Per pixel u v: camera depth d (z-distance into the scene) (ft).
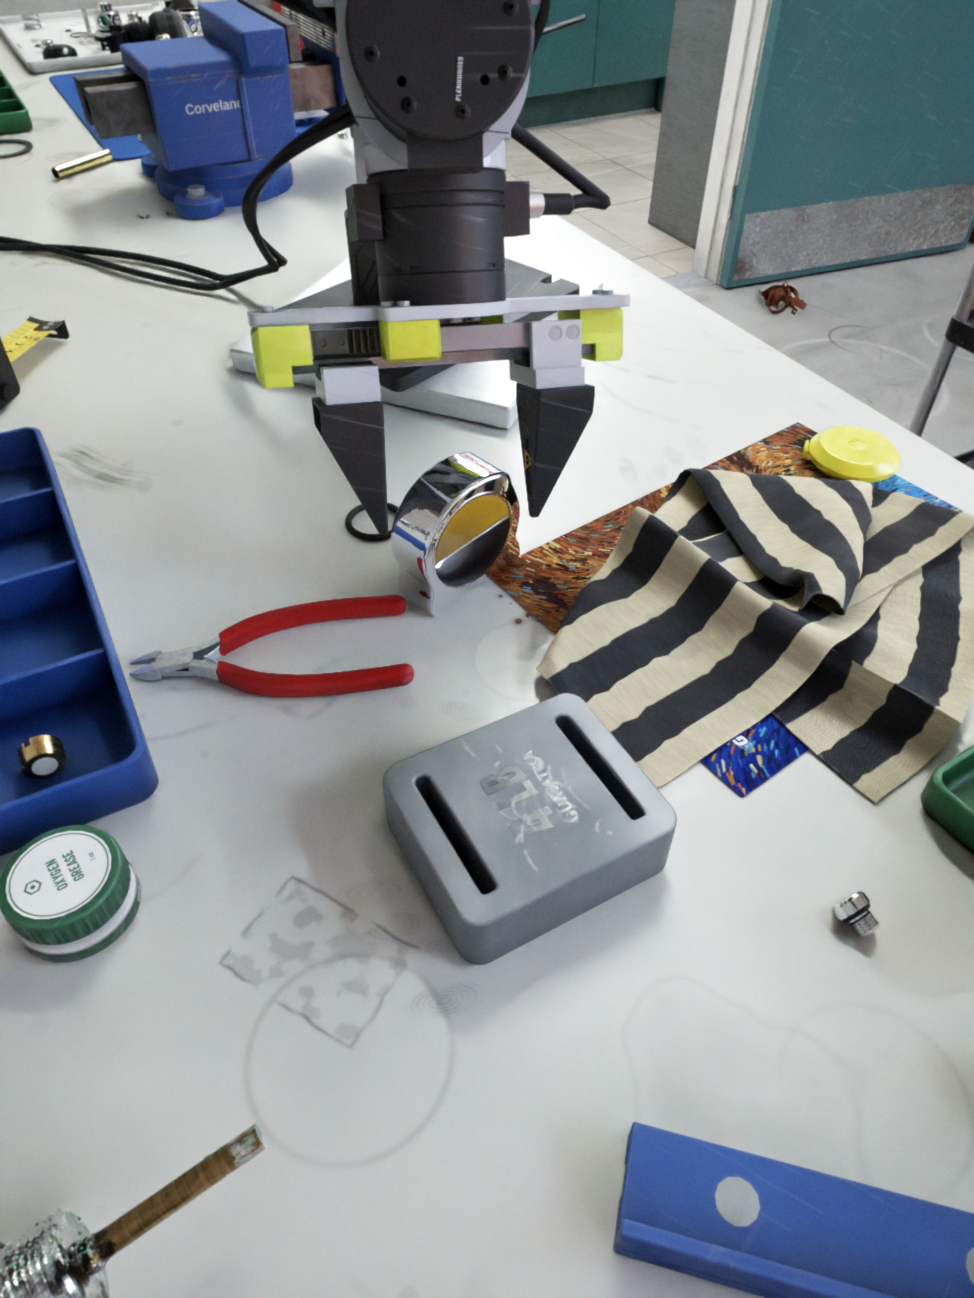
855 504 1.480
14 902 0.942
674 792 1.147
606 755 1.071
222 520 1.545
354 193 1.141
